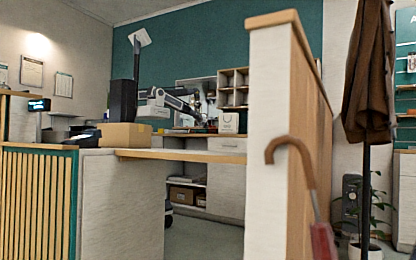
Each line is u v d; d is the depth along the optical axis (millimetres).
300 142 571
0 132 1447
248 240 636
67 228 1112
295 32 654
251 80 646
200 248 1929
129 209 1389
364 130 1192
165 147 2922
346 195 1922
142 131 1557
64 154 1150
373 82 1070
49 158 1196
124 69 3857
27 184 1300
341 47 2426
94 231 1195
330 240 536
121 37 3913
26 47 2925
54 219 1162
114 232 1300
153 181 1560
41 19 3063
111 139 1526
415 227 1866
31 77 2964
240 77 2797
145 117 2222
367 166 1225
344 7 2423
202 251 1877
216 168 2545
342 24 2427
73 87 3443
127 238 1379
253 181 635
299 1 2629
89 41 3643
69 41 3379
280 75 610
